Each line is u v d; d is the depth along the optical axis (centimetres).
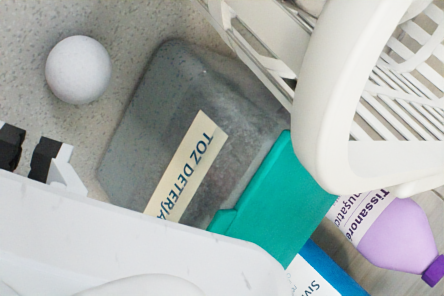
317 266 53.5
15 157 15.7
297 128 11.0
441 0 58.5
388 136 20.2
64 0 23.6
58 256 10.6
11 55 22.8
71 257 10.8
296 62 11.2
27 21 22.4
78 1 24.5
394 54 61.7
